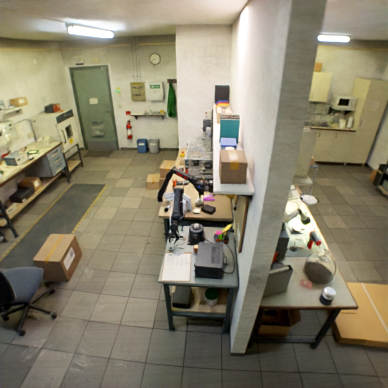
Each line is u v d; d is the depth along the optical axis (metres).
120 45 4.976
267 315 2.349
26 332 2.161
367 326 2.085
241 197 1.736
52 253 2.621
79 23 2.608
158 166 5.407
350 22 2.489
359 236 3.331
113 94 5.576
